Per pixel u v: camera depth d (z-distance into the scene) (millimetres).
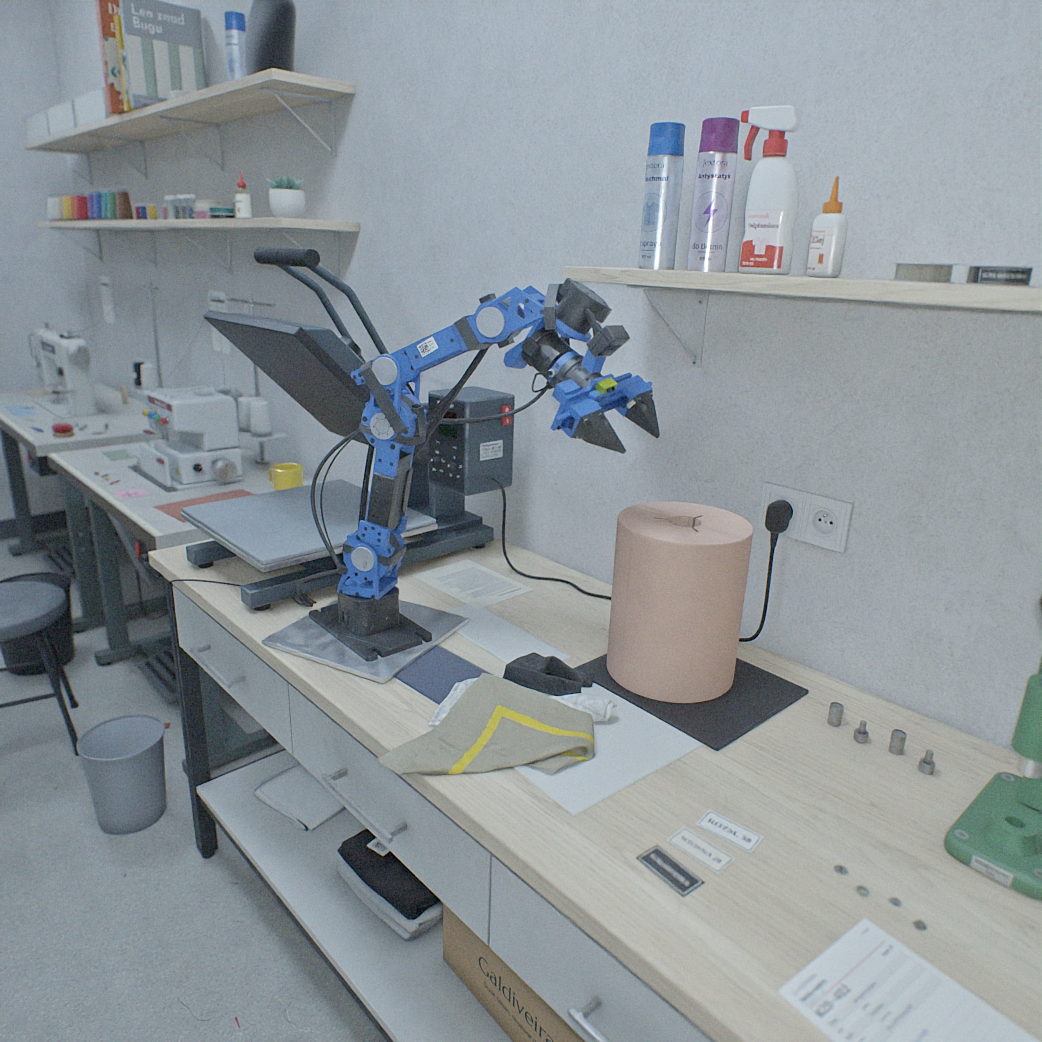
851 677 1265
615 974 824
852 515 1212
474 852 984
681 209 1329
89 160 3483
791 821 942
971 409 1060
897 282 892
